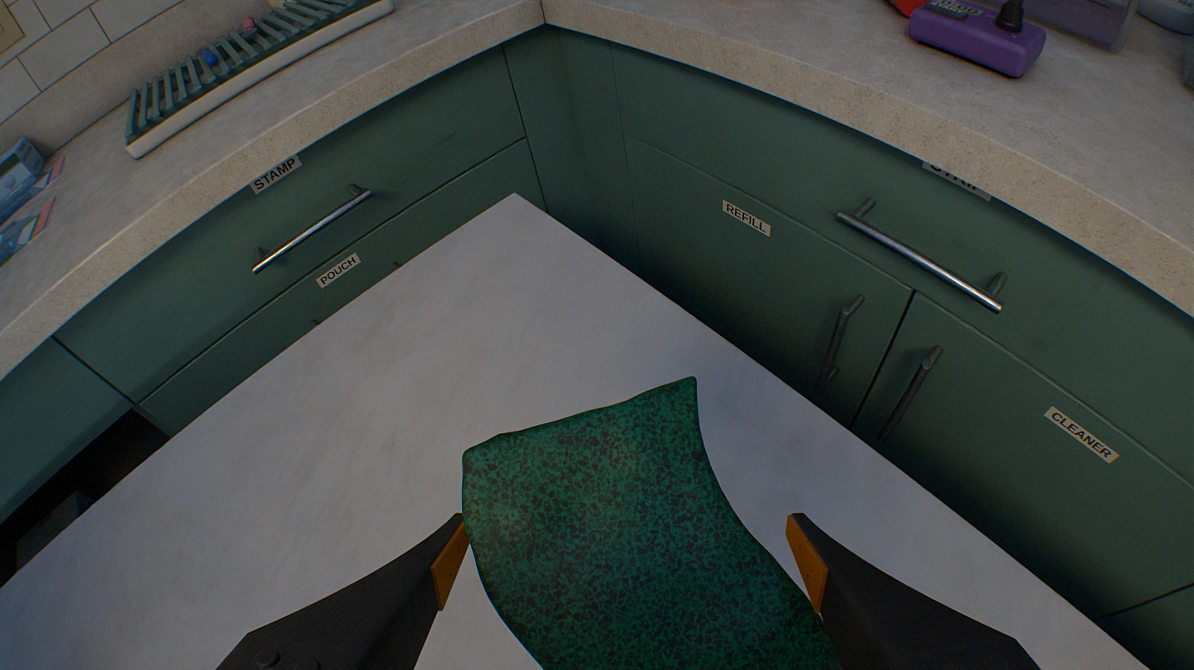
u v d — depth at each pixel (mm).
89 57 638
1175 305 220
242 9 773
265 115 463
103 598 321
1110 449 336
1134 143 258
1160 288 224
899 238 423
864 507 302
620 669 113
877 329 510
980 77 322
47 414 423
